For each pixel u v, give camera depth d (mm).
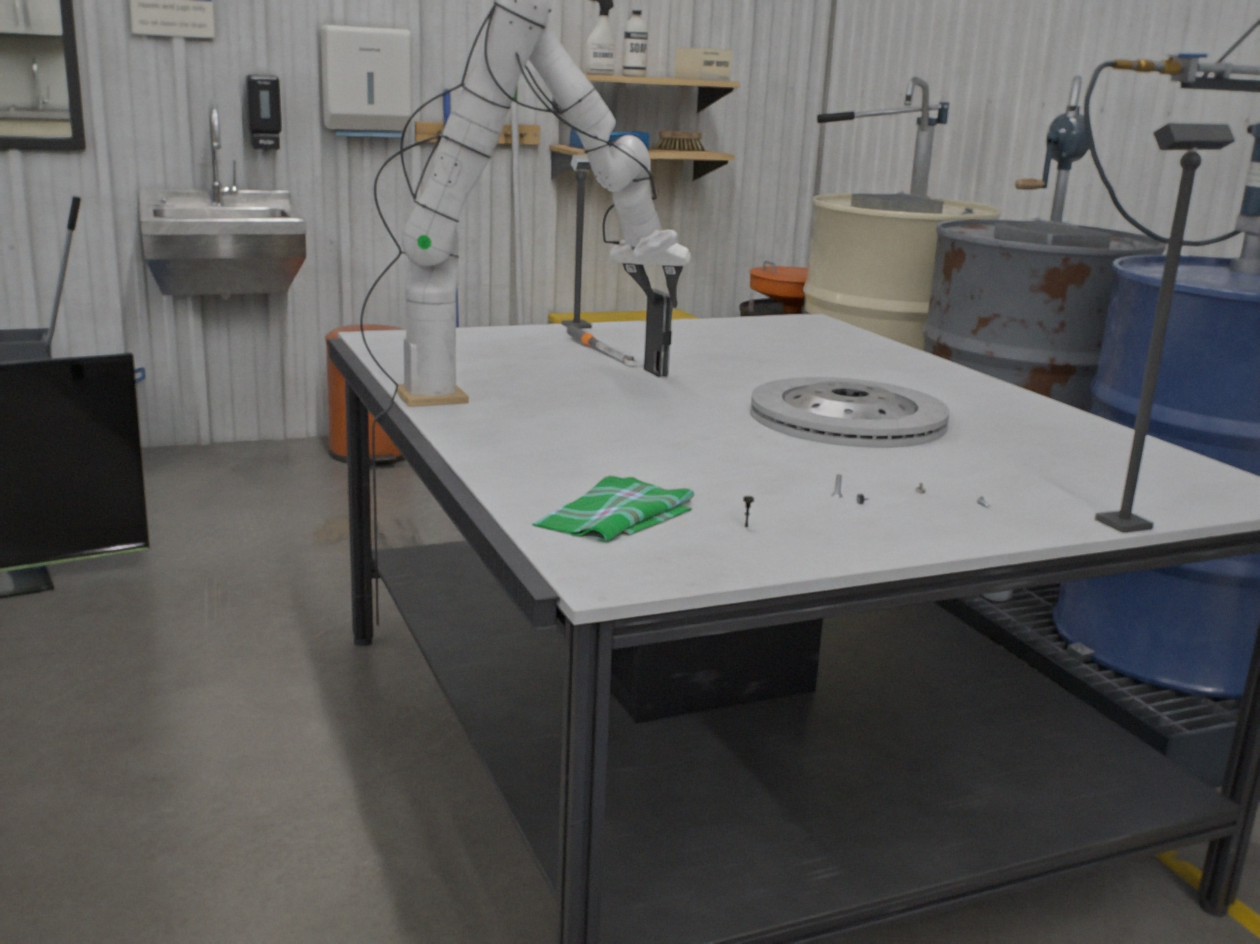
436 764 2526
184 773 2451
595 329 2970
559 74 2130
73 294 4174
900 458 2075
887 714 2340
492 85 2072
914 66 4439
